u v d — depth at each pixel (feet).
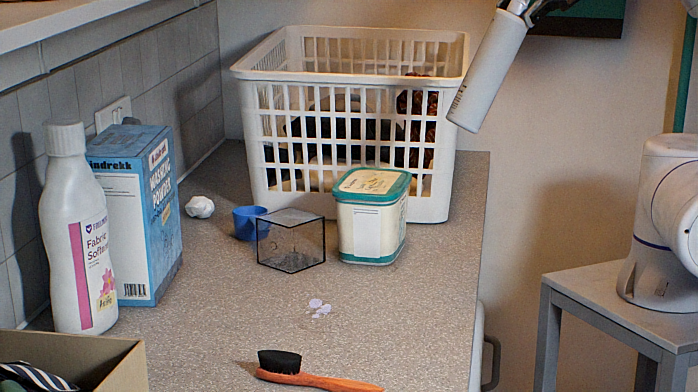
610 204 8.128
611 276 6.820
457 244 5.974
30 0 3.372
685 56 7.405
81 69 5.238
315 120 6.312
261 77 5.837
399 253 5.803
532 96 7.809
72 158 4.366
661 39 7.584
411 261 5.693
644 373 7.563
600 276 6.813
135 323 4.818
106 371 3.677
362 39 7.517
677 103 7.556
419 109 6.719
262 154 6.086
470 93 4.924
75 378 3.703
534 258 8.351
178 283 5.285
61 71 5.004
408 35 7.501
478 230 6.216
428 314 5.032
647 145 6.132
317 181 6.378
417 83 5.833
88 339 3.630
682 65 7.441
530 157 8.006
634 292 6.447
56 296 4.509
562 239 8.270
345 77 5.827
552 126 7.896
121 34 5.826
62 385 3.562
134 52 5.969
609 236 8.238
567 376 8.778
